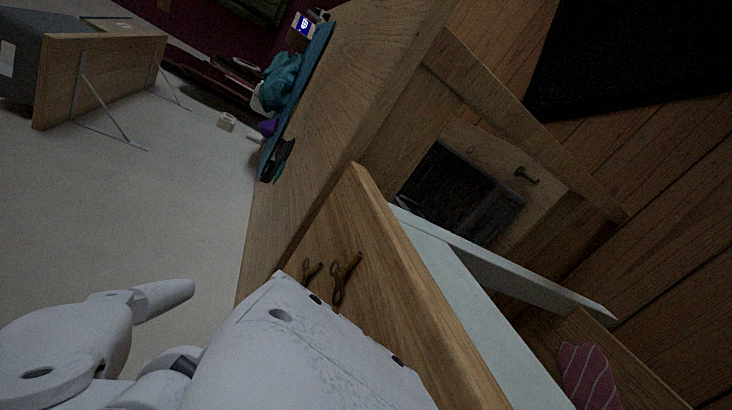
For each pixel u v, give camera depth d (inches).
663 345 23.13
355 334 3.93
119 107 39.63
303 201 17.76
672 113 28.06
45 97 26.64
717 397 20.30
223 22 93.38
